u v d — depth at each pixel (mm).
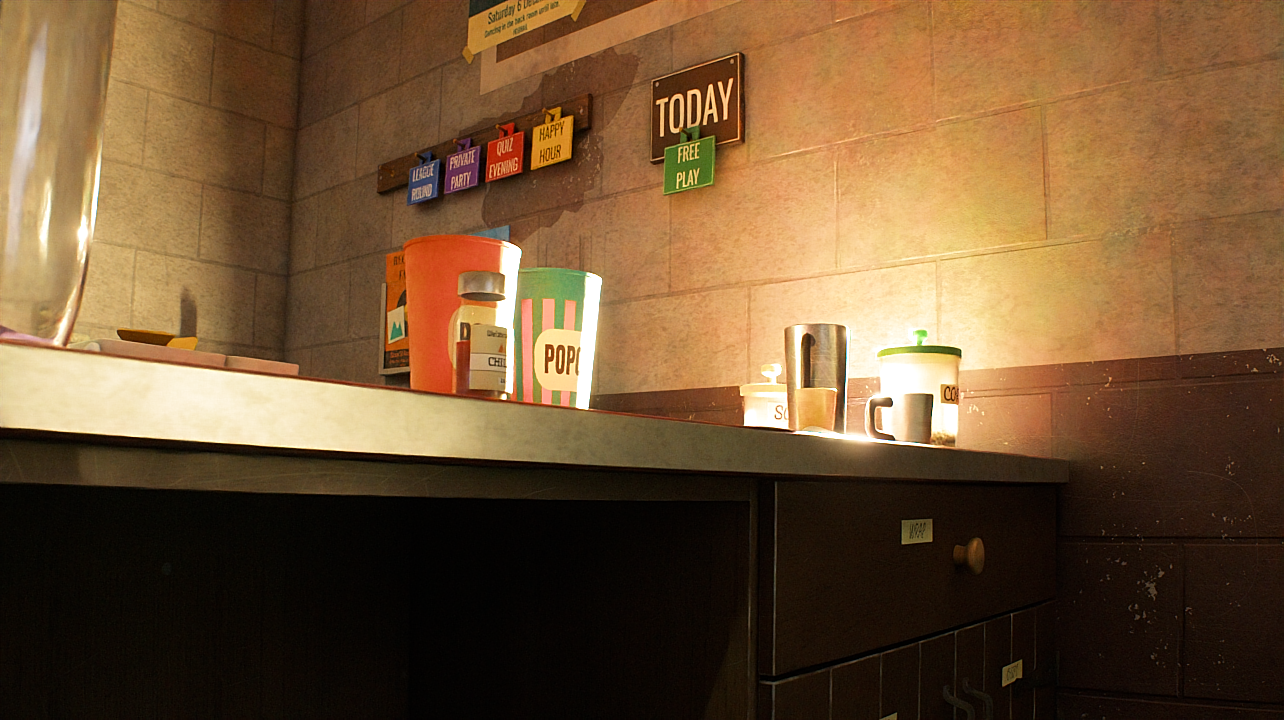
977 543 1174
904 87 1790
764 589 884
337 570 1120
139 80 2789
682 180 2068
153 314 2804
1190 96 1455
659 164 2163
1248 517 1358
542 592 1049
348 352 2892
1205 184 1433
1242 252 1391
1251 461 1362
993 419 1637
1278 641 1314
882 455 1003
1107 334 1521
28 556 855
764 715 874
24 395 395
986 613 1272
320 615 1099
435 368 985
